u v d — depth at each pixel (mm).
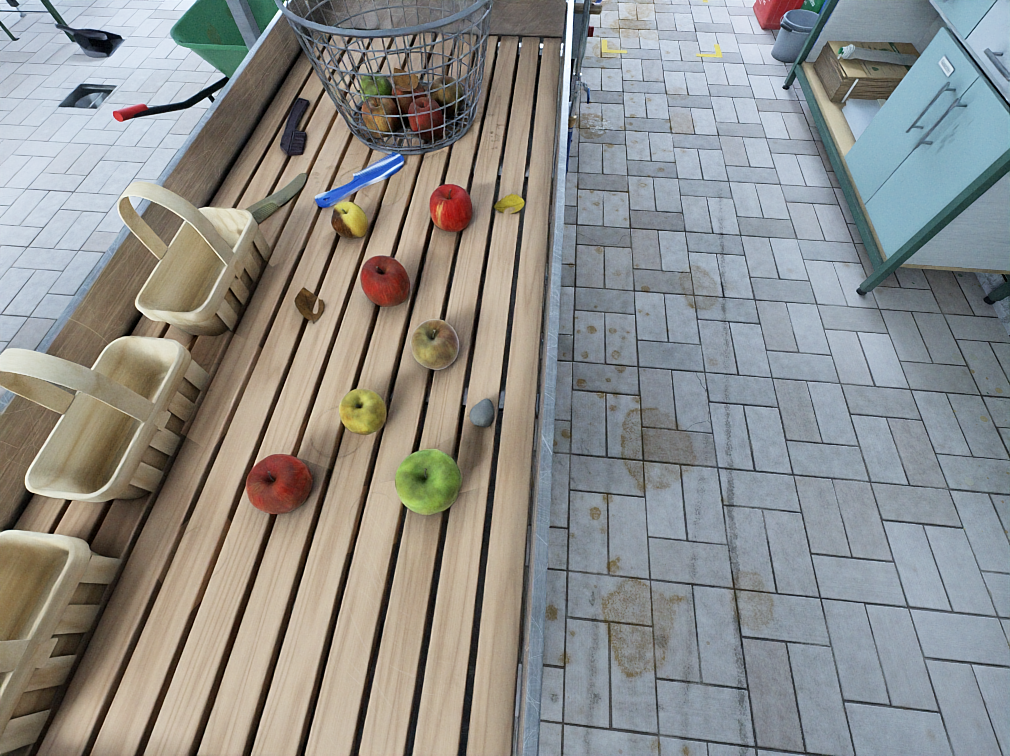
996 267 1638
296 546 534
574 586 1281
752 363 1636
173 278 672
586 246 1925
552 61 1058
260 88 953
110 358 584
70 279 1856
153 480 556
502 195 832
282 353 667
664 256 1894
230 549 533
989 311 1742
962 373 1609
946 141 1470
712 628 1228
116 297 663
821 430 1507
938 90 1516
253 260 714
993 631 1220
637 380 1605
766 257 1887
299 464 536
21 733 425
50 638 439
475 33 1123
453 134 884
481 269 745
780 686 1163
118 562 517
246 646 485
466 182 851
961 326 1709
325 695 463
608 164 2190
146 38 2821
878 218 1735
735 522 1364
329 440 599
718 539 1340
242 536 540
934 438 1490
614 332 1707
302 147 897
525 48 1088
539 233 784
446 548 532
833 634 1219
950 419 1523
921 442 1484
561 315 1748
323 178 859
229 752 441
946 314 1739
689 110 2403
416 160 883
